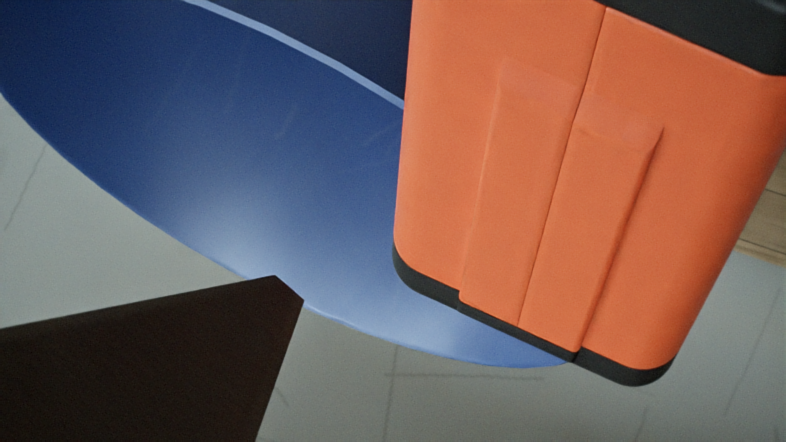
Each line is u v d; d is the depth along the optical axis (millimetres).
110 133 399
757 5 139
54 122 387
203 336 52
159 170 408
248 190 416
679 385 526
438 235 208
